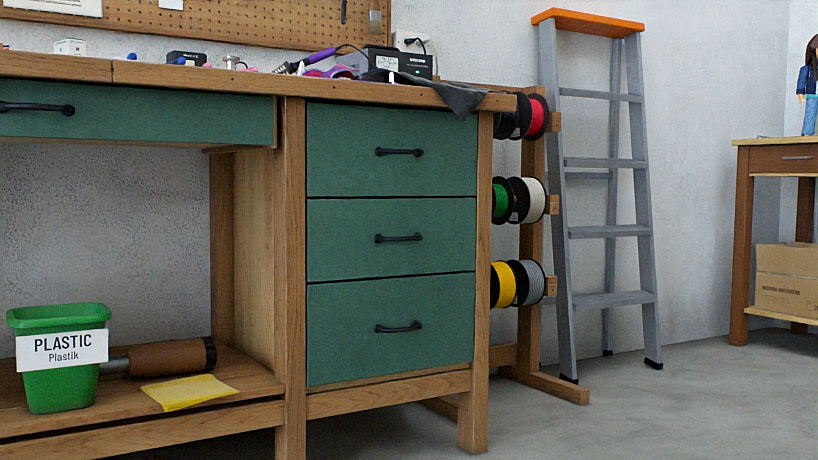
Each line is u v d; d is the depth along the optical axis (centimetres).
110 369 147.9
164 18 181.8
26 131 121.1
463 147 168.6
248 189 178.6
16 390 143.7
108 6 174.7
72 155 175.0
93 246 178.9
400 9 220.0
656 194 287.2
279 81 138.6
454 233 169.0
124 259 183.0
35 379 127.6
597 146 268.1
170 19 182.5
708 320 310.5
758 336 315.0
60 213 174.5
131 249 183.7
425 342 166.8
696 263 303.4
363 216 156.0
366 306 157.9
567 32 256.3
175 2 182.4
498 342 249.6
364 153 155.0
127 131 129.5
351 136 153.1
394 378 165.4
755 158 287.3
